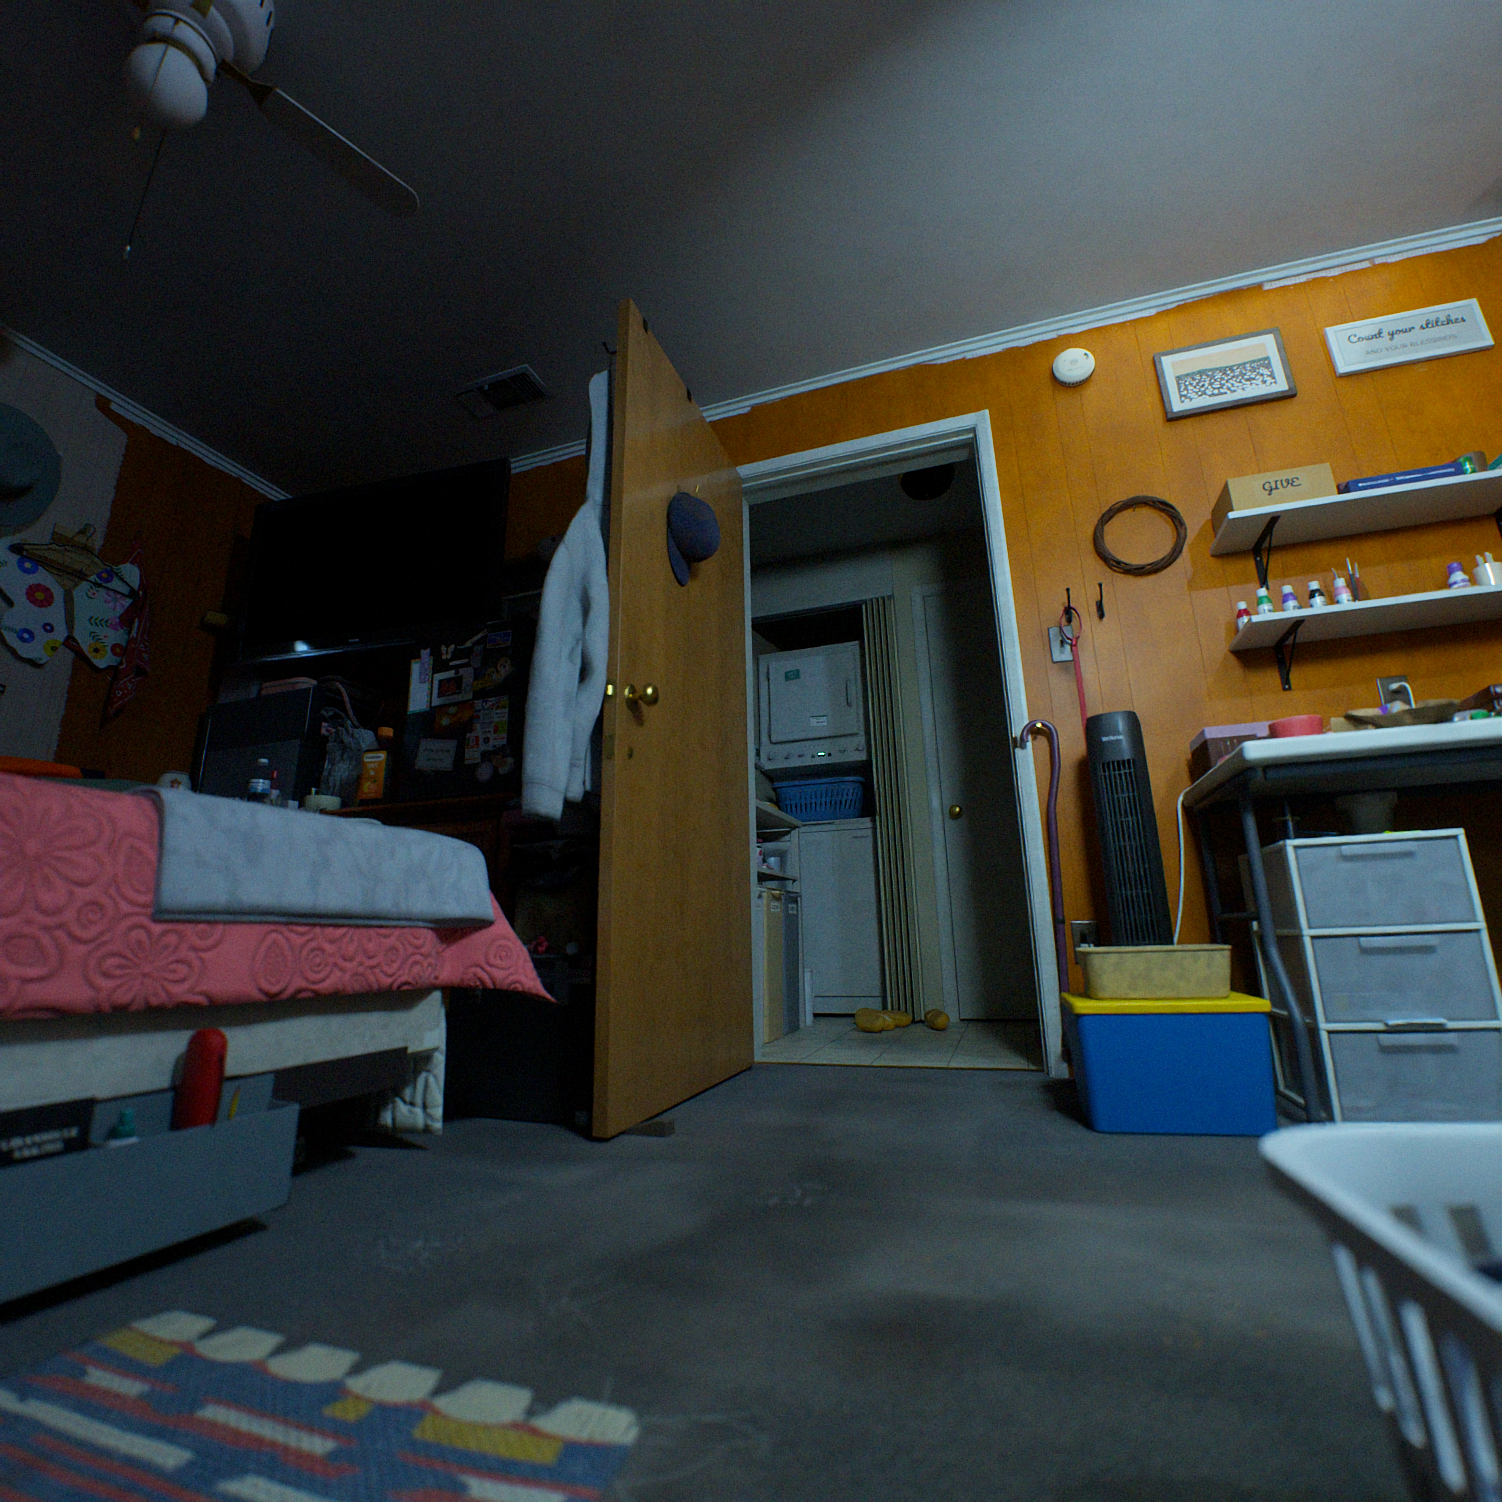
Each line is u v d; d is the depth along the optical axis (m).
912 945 3.258
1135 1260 0.850
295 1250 0.920
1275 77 1.704
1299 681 1.976
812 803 3.795
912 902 3.345
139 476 2.722
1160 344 2.327
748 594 2.794
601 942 1.521
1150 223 2.101
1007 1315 0.739
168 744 2.740
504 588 3.005
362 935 1.192
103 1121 0.832
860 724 3.817
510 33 1.609
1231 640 2.058
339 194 1.964
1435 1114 1.310
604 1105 1.436
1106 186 1.991
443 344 2.504
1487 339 1.985
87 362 2.495
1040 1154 1.281
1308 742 1.406
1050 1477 0.506
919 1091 1.833
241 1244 0.935
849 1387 0.626
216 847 0.975
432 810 2.173
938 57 1.678
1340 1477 0.483
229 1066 0.995
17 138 1.749
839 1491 0.501
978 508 3.580
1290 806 1.538
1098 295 2.356
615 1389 0.629
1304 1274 0.787
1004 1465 0.521
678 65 1.688
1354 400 2.091
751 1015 2.236
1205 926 1.918
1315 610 1.808
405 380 2.662
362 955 1.185
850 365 2.653
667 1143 1.419
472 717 2.267
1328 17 1.573
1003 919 3.269
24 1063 0.777
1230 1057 1.353
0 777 0.789
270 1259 0.891
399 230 2.080
